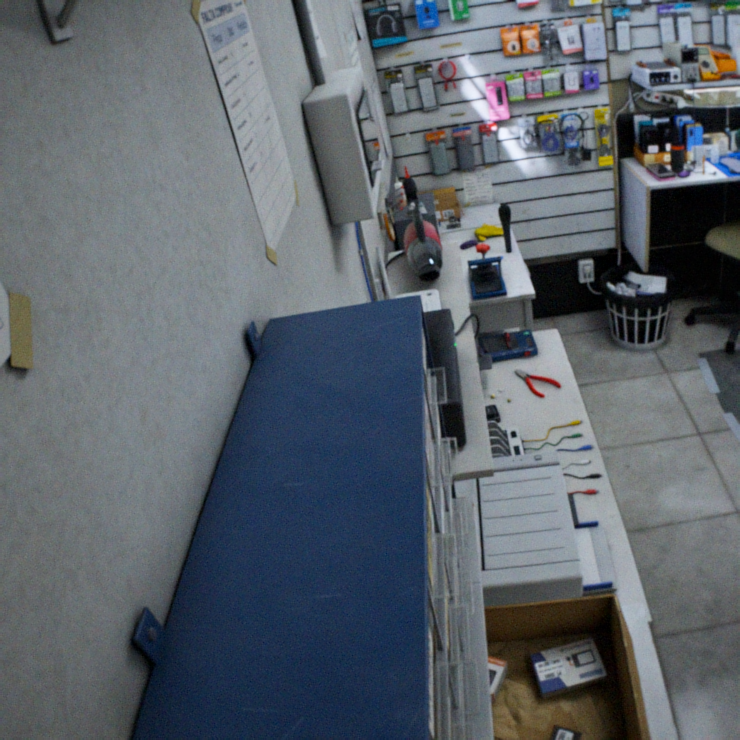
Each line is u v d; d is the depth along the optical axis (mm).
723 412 2523
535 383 1765
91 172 364
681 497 2219
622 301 2835
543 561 1077
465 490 1250
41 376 298
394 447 466
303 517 426
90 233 358
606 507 1348
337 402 527
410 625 339
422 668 315
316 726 298
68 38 338
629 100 2713
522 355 1871
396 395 518
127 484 366
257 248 685
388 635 337
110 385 363
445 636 437
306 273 896
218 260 566
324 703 309
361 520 413
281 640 347
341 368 568
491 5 2465
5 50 281
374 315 635
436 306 1396
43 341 303
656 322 2927
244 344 607
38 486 284
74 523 307
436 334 1171
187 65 534
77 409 326
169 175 479
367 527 407
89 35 367
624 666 762
